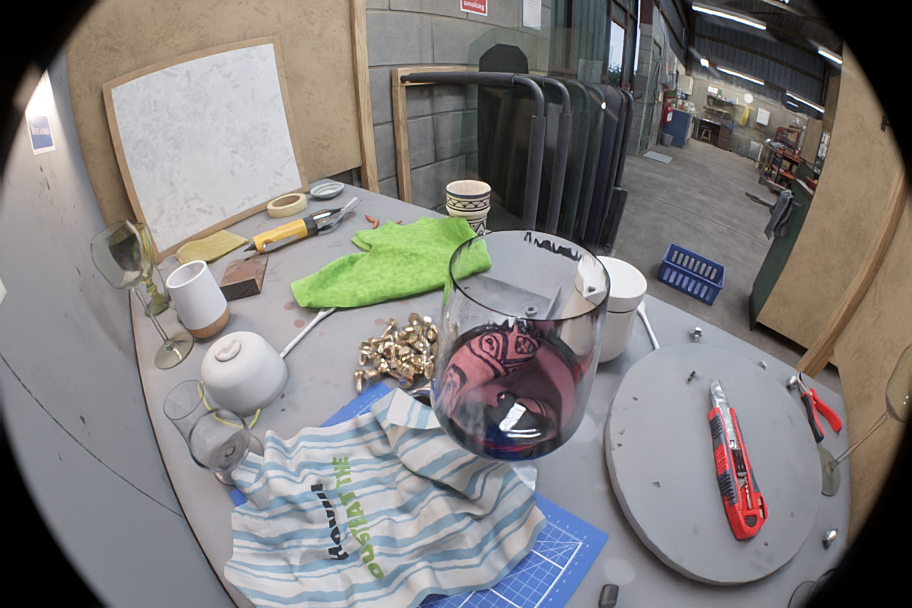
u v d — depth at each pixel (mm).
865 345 267
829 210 894
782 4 3012
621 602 182
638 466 260
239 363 331
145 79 436
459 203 561
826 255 987
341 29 783
